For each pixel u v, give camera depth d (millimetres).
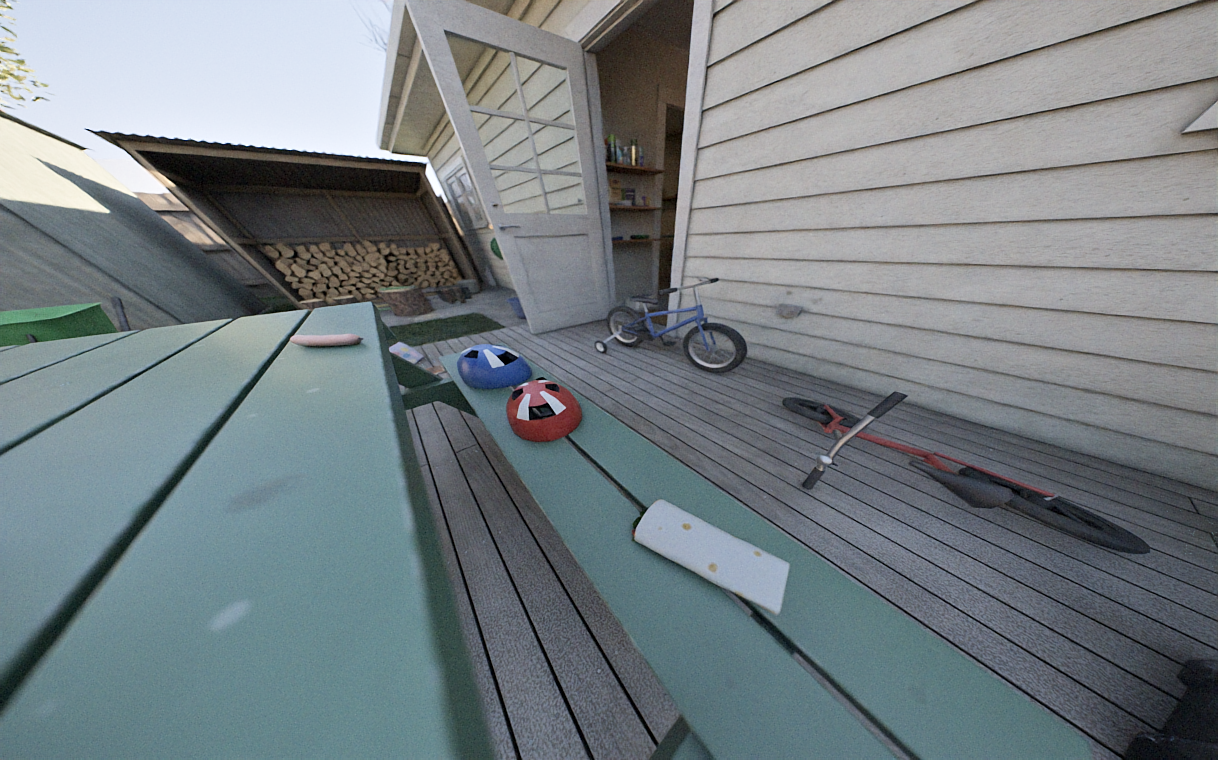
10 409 294
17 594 131
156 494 185
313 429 241
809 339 1400
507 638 551
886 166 903
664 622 295
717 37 1030
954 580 613
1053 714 442
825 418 967
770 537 372
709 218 1433
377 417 255
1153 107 590
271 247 3316
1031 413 973
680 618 297
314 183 3354
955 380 1070
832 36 840
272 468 200
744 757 217
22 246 1724
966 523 728
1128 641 515
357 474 192
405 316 3059
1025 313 863
